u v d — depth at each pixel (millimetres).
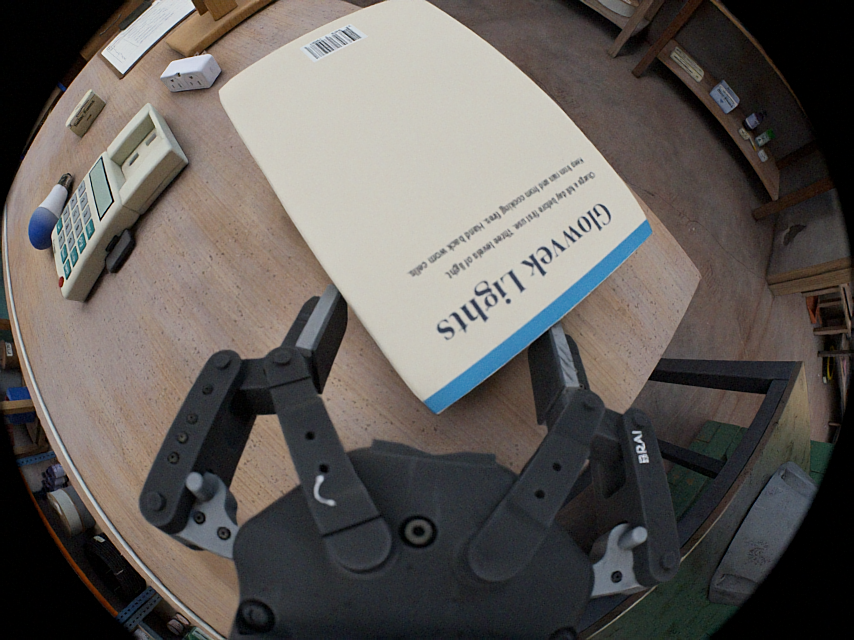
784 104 707
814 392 1179
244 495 229
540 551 60
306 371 93
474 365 119
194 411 75
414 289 119
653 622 200
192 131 251
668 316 254
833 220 629
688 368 505
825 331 1059
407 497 69
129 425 227
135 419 228
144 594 704
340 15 268
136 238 241
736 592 153
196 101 254
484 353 119
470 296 120
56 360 225
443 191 122
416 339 118
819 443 404
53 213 208
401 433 239
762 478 219
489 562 51
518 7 1257
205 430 71
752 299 1181
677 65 1061
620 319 252
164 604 843
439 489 72
